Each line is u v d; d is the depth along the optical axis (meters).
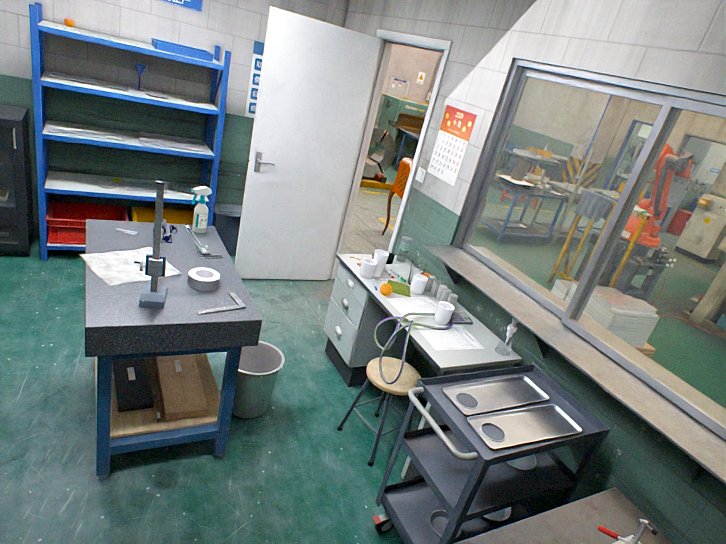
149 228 2.504
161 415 2.247
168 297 1.961
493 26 2.620
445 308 2.503
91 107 3.629
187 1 3.579
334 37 3.449
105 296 1.860
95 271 2.000
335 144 3.837
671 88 1.840
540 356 2.349
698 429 1.724
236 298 2.064
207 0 3.632
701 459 1.563
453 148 2.906
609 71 2.037
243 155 4.306
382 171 8.119
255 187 3.735
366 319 2.880
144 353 1.907
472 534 2.078
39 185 3.349
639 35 1.926
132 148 3.497
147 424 2.180
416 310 2.626
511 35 2.509
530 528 1.414
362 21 3.873
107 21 3.427
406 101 9.742
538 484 1.987
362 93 3.730
